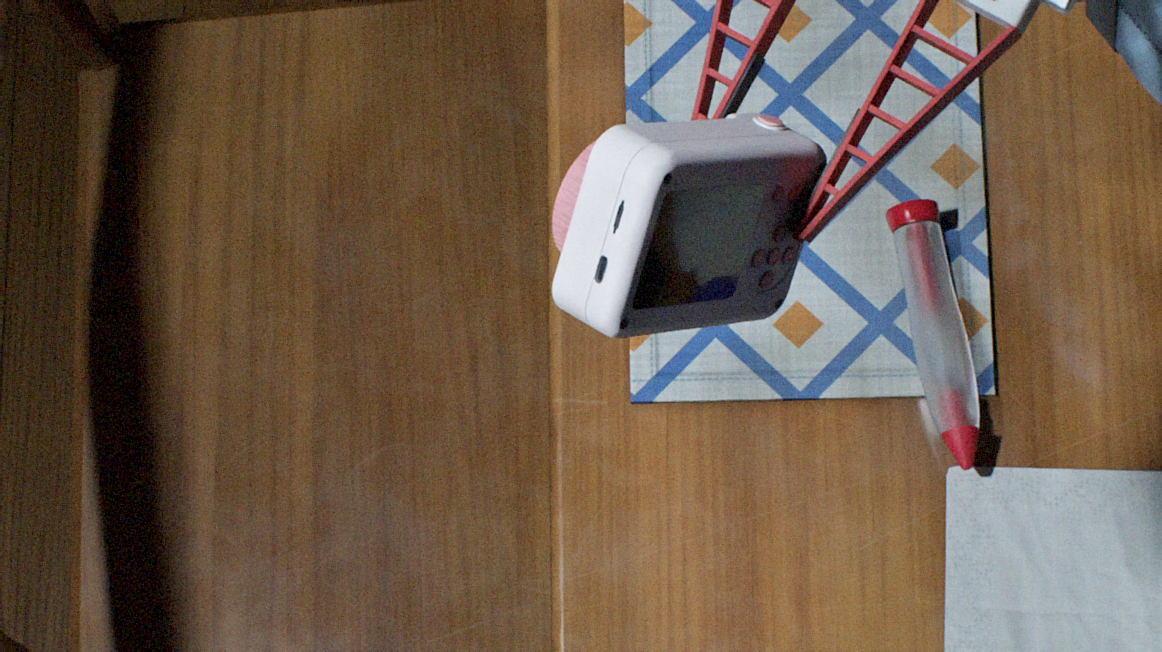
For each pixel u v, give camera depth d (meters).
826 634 1.391
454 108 1.798
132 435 1.749
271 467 1.741
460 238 1.776
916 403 1.420
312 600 1.719
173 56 1.814
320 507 1.734
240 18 1.819
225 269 1.775
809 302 1.432
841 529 1.405
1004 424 1.416
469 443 1.741
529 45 1.808
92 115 1.805
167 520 1.734
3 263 2.262
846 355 1.424
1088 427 1.414
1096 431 1.414
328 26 1.816
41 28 2.314
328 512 1.733
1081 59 1.465
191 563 1.727
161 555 1.729
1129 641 1.385
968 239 1.438
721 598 1.398
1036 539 1.400
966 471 1.410
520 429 1.742
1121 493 1.404
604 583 1.402
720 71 1.466
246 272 1.774
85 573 1.727
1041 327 1.429
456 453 1.740
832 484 1.411
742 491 1.411
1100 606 1.390
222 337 1.764
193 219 1.785
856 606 1.395
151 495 1.739
